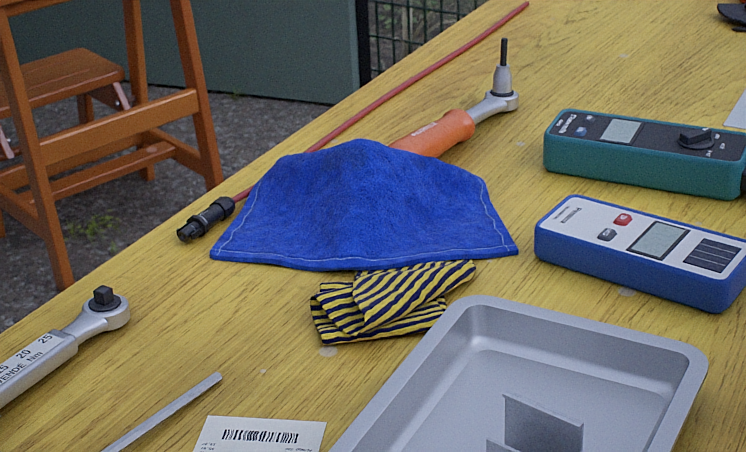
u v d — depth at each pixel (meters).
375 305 0.790
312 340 0.802
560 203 0.896
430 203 0.925
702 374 0.702
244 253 0.898
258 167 1.036
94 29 3.357
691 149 0.954
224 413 0.737
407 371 0.717
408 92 1.167
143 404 0.748
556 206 0.892
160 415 0.723
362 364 0.775
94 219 2.702
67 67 2.741
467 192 0.950
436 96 1.155
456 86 1.175
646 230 0.856
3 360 0.797
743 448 0.688
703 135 0.959
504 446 0.659
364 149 0.909
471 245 0.892
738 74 1.171
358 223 0.883
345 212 0.890
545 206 0.952
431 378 0.737
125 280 0.880
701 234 0.850
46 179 2.330
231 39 3.208
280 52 3.172
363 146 0.910
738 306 0.816
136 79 2.711
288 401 0.745
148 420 0.719
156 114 2.467
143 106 2.447
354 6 3.073
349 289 0.822
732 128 1.064
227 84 3.282
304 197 0.936
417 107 1.134
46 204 2.342
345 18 3.054
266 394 0.752
